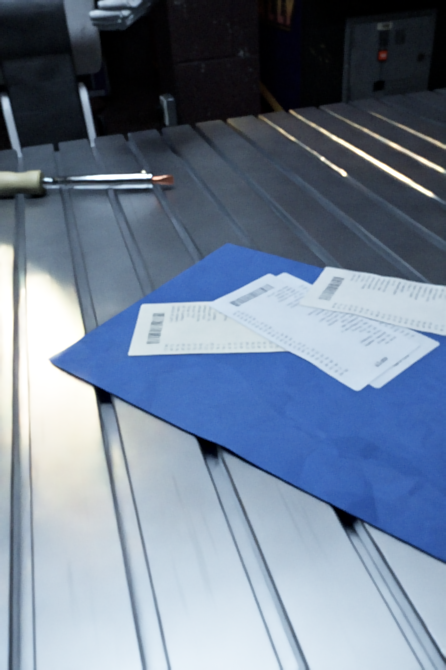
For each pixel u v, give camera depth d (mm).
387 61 2044
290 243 525
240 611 243
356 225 550
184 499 294
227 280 475
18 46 858
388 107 887
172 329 419
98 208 623
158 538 275
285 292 451
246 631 236
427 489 288
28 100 893
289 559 262
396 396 346
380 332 399
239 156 738
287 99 2147
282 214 590
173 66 1938
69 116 917
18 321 467
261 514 283
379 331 400
